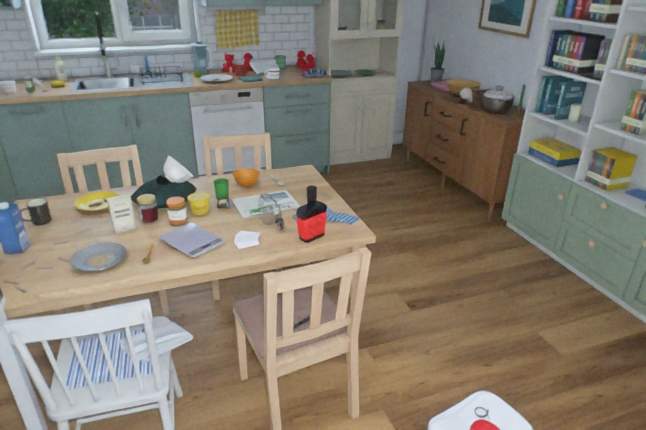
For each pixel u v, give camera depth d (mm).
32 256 1868
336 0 4033
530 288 2981
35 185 3686
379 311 2766
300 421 2096
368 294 2907
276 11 4295
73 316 1389
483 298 2886
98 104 3586
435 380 2313
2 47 3727
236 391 2238
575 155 3143
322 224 2001
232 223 2124
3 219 1814
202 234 2001
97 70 4018
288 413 2133
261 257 1891
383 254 3309
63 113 3533
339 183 4366
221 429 2055
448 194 4186
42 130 3535
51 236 2005
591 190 2859
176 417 2107
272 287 1585
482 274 3110
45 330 1389
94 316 1407
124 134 3743
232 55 4199
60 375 1512
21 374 1594
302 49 4523
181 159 3983
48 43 3928
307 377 2319
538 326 2668
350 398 2072
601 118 2792
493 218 3800
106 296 1796
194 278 1891
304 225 1934
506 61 3832
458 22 4334
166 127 3828
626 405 2195
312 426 2074
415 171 4641
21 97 3384
